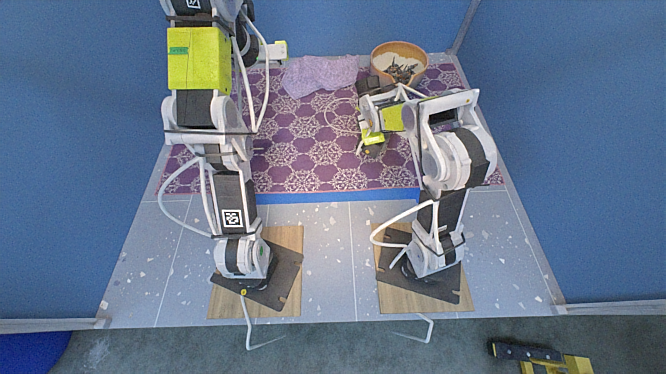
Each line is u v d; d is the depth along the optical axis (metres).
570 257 0.513
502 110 0.703
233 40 0.351
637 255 0.399
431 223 0.389
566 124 0.513
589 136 0.468
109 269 0.566
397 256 0.531
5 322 0.372
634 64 0.395
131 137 0.640
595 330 1.248
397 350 1.222
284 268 0.554
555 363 1.023
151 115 0.714
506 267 0.564
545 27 0.555
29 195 0.422
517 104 0.646
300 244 0.590
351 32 0.884
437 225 0.396
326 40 0.907
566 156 0.515
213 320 0.522
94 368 1.209
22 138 0.414
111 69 0.588
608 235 0.441
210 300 0.533
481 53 0.792
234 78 0.907
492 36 0.736
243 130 0.372
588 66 0.466
